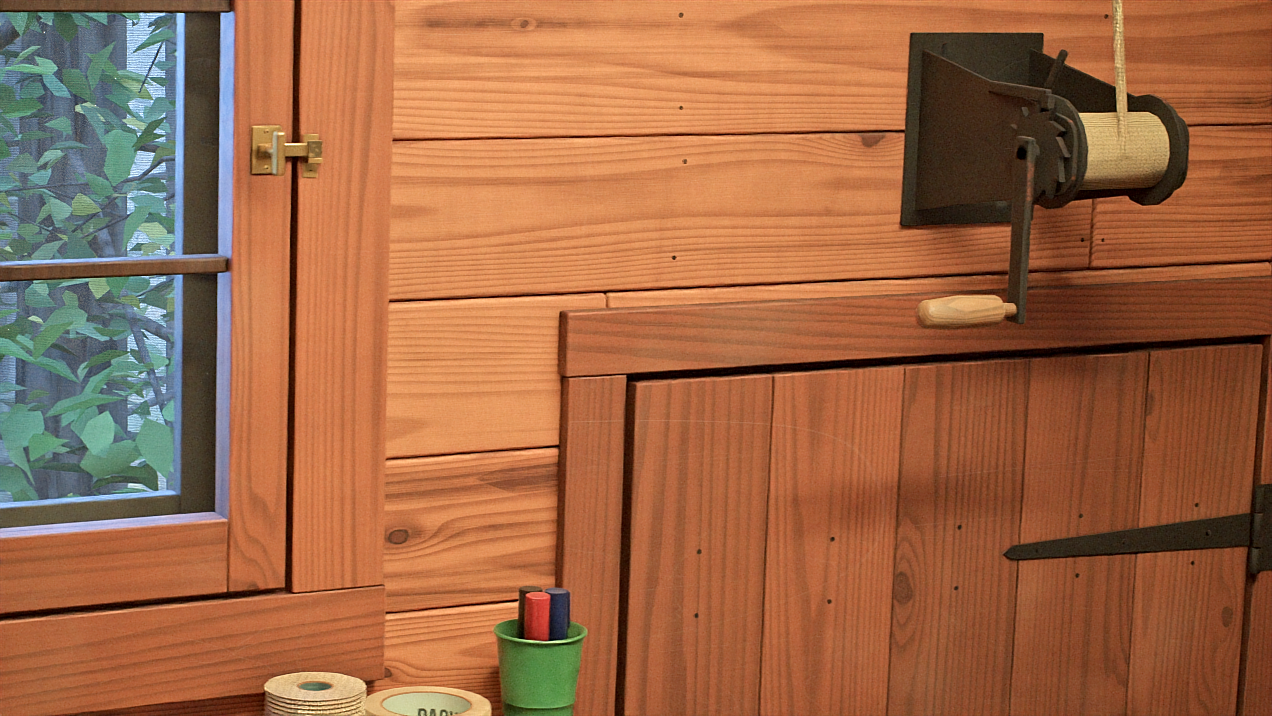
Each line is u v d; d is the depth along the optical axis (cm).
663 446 270.8
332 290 252.7
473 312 261.4
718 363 271.9
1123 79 262.2
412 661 264.4
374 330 255.2
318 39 248.2
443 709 261.3
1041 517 292.6
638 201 267.3
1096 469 294.8
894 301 279.9
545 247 263.6
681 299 271.2
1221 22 295.1
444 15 255.3
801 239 276.1
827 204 276.8
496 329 262.8
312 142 248.2
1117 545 297.4
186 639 251.8
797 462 277.9
